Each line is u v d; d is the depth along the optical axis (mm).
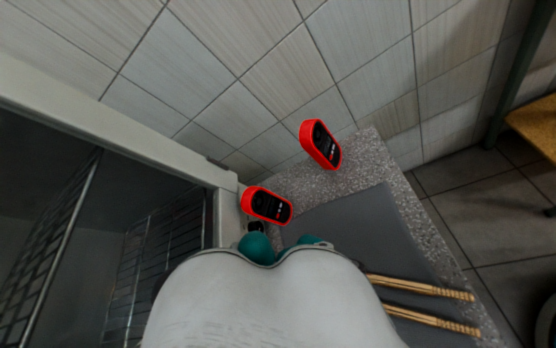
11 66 170
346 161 355
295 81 556
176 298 55
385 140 841
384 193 298
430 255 244
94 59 443
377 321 53
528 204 798
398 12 450
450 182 969
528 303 715
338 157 353
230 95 564
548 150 648
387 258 268
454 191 948
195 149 726
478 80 643
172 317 51
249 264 67
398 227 273
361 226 301
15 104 165
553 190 773
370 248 284
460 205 917
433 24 481
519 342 697
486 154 927
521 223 791
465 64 586
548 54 598
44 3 359
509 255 780
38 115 176
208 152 749
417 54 539
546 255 730
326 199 351
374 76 578
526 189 815
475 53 561
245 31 439
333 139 330
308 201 371
